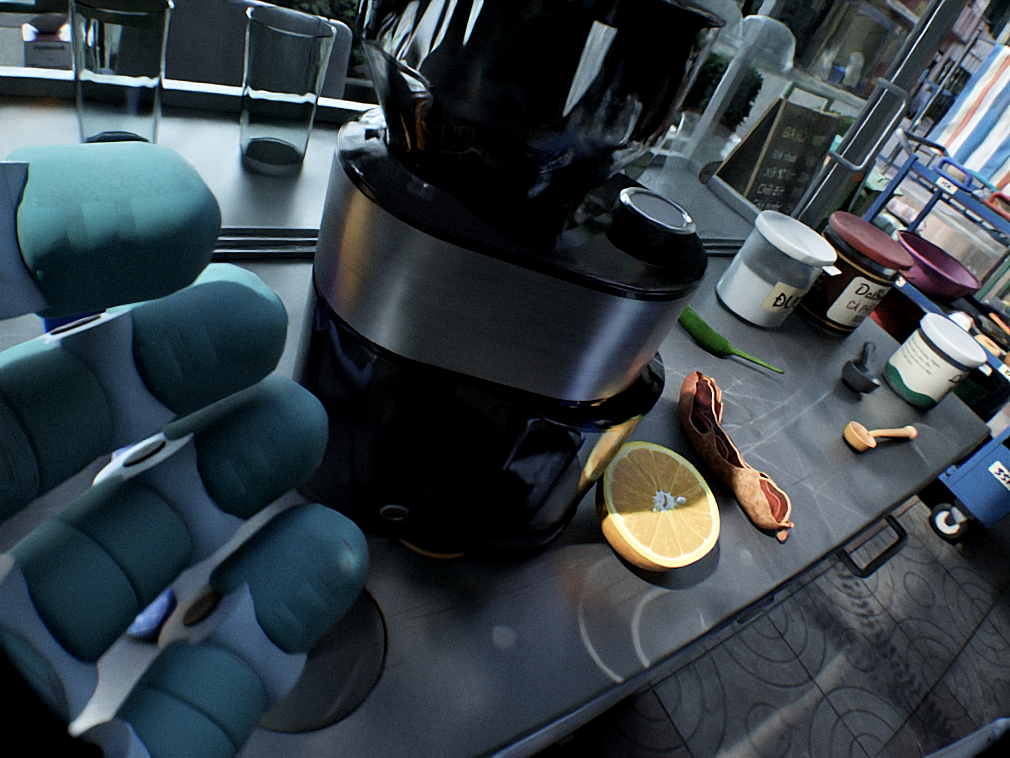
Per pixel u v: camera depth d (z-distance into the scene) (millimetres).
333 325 225
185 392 76
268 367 86
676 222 240
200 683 70
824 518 414
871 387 566
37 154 52
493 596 282
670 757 966
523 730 235
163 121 515
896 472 495
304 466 96
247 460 88
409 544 288
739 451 441
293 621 85
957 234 3613
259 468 89
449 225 187
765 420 487
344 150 203
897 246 664
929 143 1980
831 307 653
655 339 228
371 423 239
